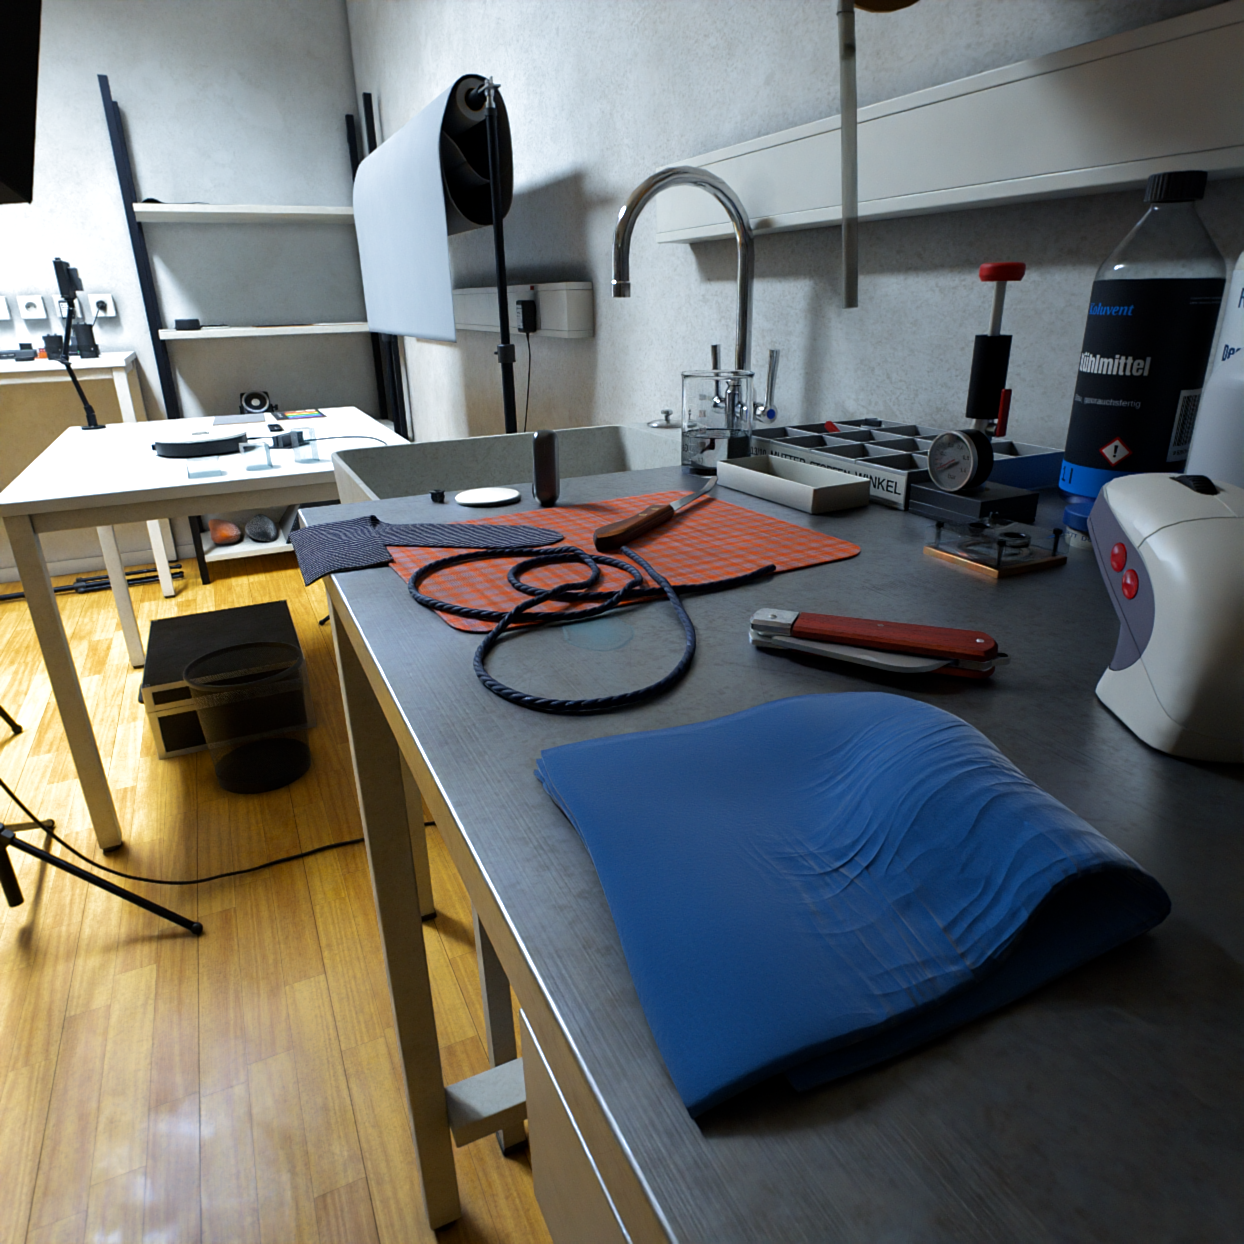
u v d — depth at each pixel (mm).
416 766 341
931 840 237
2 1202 1058
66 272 2160
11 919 1555
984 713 348
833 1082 187
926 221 935
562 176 1785
